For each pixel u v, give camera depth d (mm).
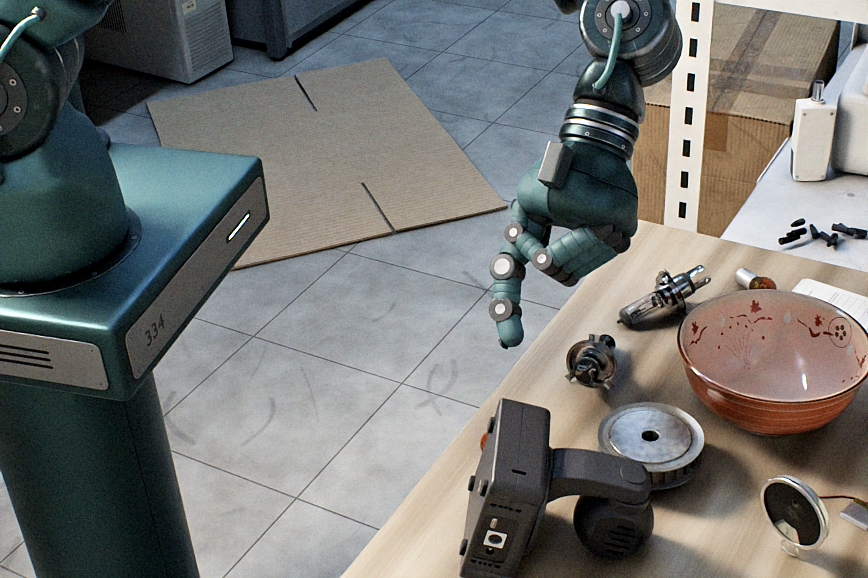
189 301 1157
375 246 2636
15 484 1240
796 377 1011
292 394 2235
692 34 1242
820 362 1006
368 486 2027
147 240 1149
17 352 1076
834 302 1121
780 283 1153
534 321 2382
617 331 1104
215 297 2507
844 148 1685
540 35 3526
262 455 2103
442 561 887
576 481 838
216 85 3358
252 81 3367
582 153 949
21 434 1185
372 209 2751
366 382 2253
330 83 3310
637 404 971
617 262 1196
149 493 1279
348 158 2958
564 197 938
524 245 975
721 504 920
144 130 3153
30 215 1053
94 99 3325
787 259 1186
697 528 901
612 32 961
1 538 1970
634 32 956
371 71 3359
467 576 857
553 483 841
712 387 927
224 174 1248
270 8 3376
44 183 1044
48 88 1003
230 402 2225
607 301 1143
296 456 2096
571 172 938
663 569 870
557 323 1119
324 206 2774
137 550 1294
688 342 991
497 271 989
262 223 1298
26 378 1094
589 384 1040
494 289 990
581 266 1000
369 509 1982
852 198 1660
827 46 2169
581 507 863
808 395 993
